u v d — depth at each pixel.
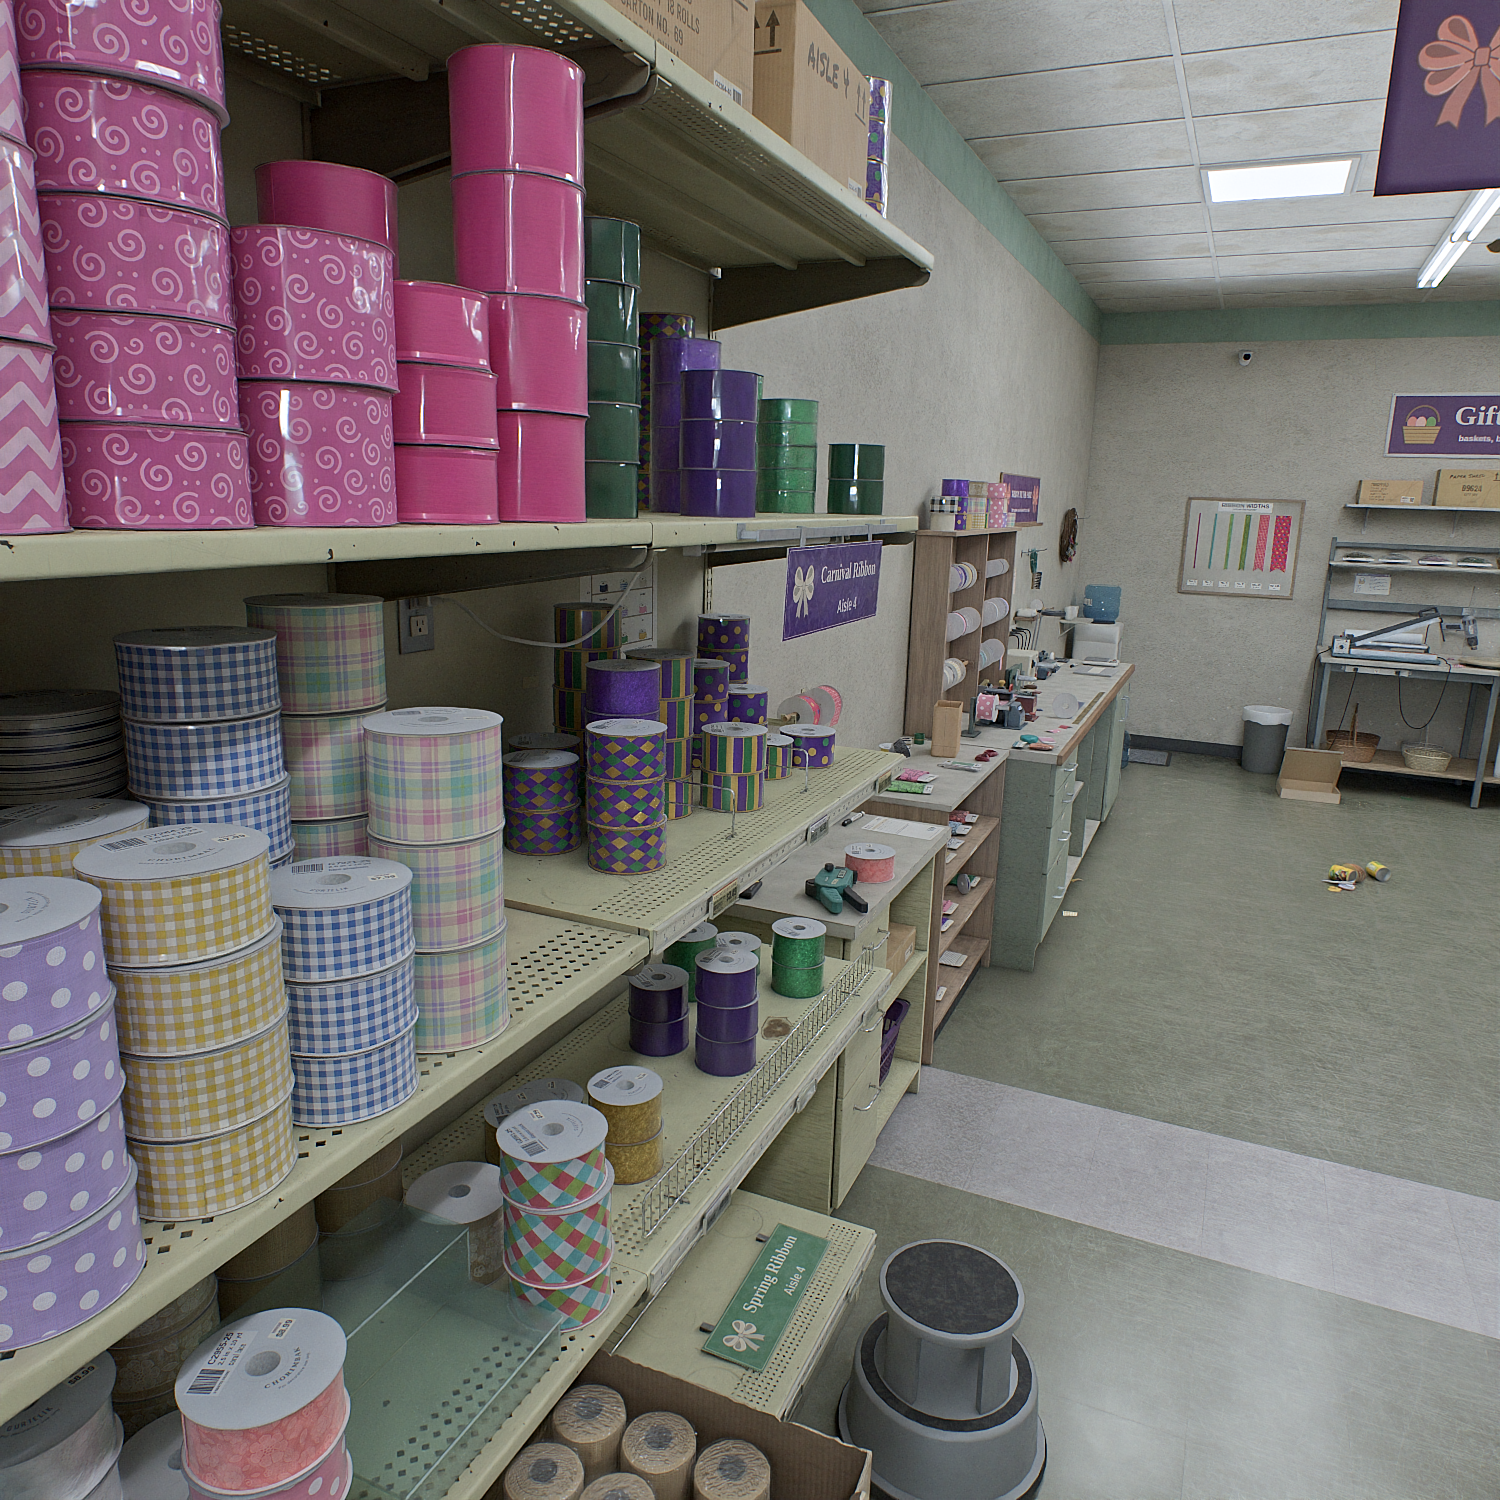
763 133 1.359
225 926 0.776
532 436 1.048
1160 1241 2.811
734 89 1.403
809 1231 2.522
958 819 4.193
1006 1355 2.055
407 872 0.958
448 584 1.340
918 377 4.080
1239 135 4.119
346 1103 0.919
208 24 0.681
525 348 1.027
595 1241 1.328
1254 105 3.807
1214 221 5.375
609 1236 1.360
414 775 0.983
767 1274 2.365
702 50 1.327
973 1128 3.294
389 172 1.250
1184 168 4.544
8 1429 0.863
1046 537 6.970
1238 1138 3.281
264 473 0.806
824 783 2.028
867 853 2.818
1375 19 3.111
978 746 4.305
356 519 0.833
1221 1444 2.206
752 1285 2.330
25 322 0.596
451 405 0.927
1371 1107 3.473
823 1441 1.291
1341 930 4.934
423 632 1.568
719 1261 2.414
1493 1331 2.532
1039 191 4.947
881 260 2.098
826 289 2.151
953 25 3.240
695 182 1.626
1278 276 6.597
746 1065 1.943
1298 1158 3.189
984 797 4.300
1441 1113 3.450
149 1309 0.733
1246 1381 2.367
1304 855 5.991
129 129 0.655
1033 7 3.106
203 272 0.703
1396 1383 2.373
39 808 0.885
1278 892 5.400
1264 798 7.146
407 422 0.919
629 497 1.313
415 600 1.538
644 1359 2.135
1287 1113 3.425
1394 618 7.665
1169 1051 3.794
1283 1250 2.790
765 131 1.363
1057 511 7.235
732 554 2.342
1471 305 7.144
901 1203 2.934
